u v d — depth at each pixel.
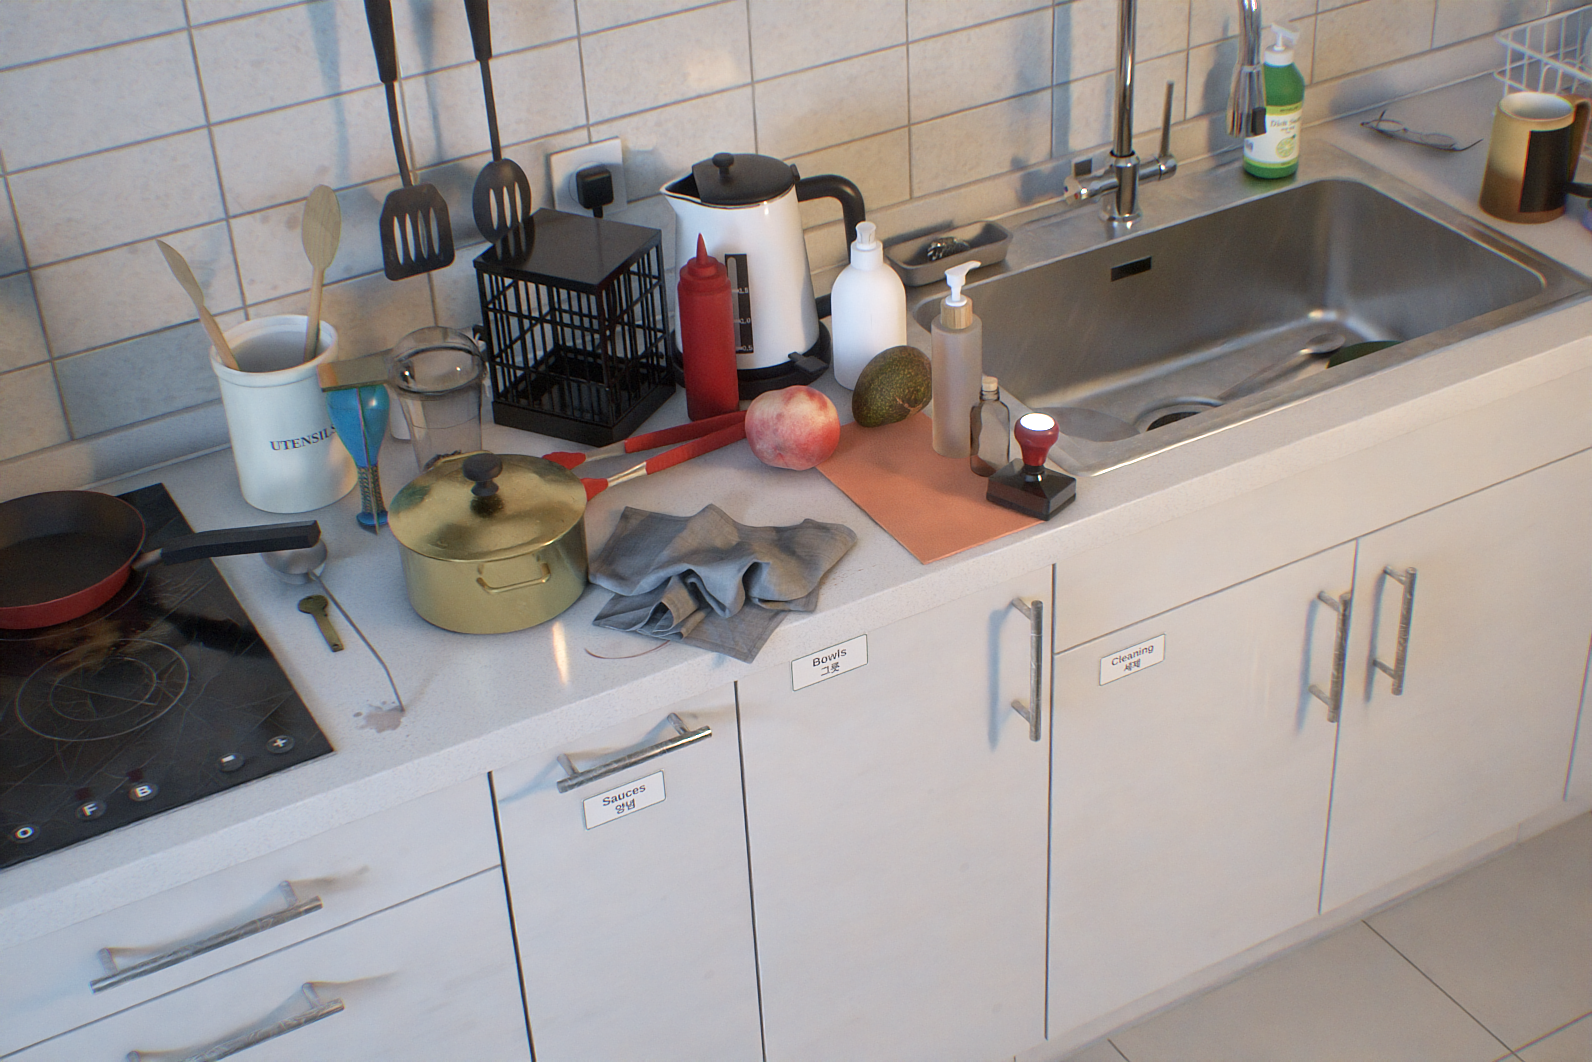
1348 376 2.470
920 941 2.513
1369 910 3.028
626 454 2.396
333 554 2.278
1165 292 2.834
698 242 2.355
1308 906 2.843
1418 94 3.080
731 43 2.551
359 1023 2.169
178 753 2.018
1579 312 2.571
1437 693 2.767
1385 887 3.025
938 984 2.562
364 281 2.467
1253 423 2.407
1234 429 2.398
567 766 2.121
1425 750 2.810
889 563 2.223
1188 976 2.901
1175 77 2.886
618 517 2.311
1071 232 2.783
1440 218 2.771
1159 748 2.559
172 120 2.281
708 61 2.547
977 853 2.491
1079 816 2.546
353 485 2.374
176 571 2.254
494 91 2.437
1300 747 2.684
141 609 2.203
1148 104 2.885
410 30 2.359
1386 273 2.872
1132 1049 2.860
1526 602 2.769
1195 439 2.385
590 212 2.552
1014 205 2.834
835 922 2.431
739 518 2.300
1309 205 2.889
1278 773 2.687
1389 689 2.716
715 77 2.561
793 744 2.278
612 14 2.462
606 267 2.339
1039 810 2.508
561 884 2.213
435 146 2.433
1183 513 2.339
